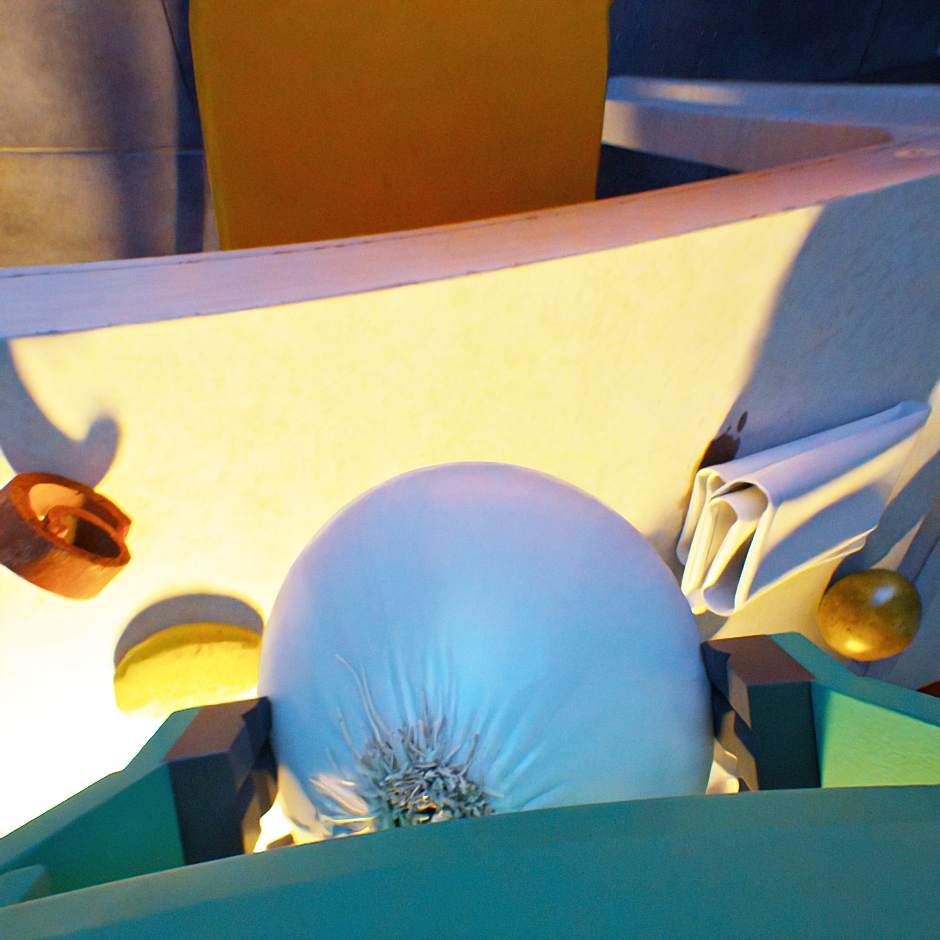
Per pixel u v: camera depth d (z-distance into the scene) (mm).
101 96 817
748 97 849
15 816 352
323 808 99
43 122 808
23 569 235
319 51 498
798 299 417
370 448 329
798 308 422
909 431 498
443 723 89
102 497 277
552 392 365
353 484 336
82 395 258
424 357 315
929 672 929
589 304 345
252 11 470
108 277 308
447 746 88
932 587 793
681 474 462
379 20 506
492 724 89
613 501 443
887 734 85
